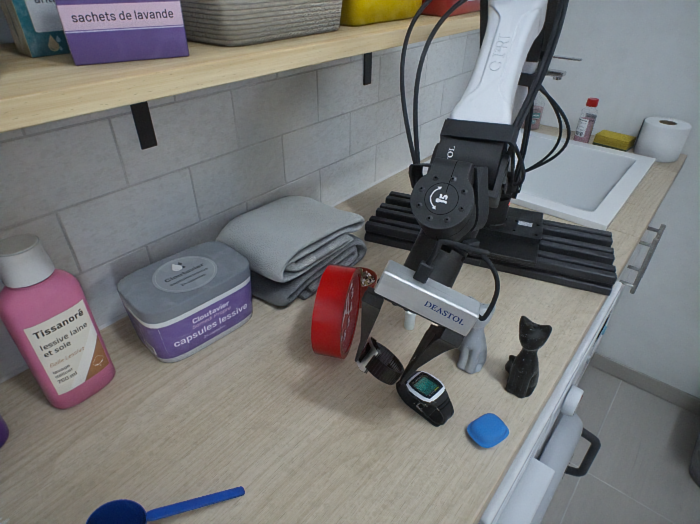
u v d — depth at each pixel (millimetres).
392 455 527
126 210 663
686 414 1652
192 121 693
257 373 628
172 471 509
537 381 604
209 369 633
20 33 421
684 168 1362
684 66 1260
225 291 645
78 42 392
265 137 817
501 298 770
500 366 643
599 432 1587
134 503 443
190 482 498
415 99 482
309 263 732
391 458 524
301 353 660
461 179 405
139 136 633
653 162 1246
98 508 428
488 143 472
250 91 755
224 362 644
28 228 571
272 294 730
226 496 476
